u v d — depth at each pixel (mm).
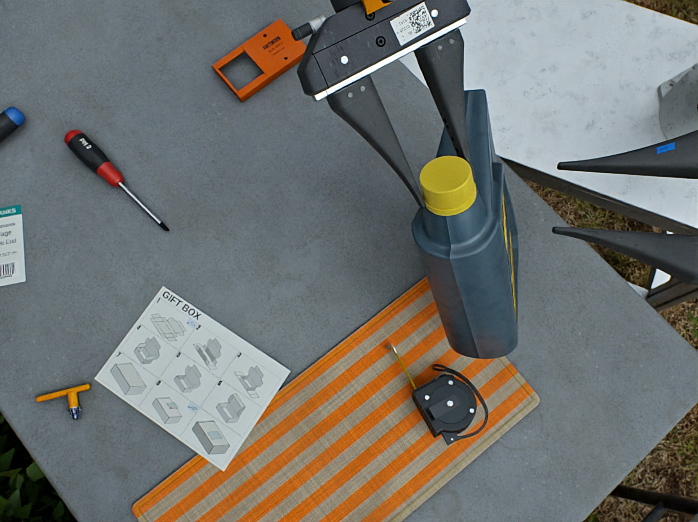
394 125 903
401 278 842
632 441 783
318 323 827
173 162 890
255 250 854
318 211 869
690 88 1008
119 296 838
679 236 500
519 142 1074
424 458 776
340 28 473
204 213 869
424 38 496
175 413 793
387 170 884
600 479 771
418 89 918
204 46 941
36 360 816
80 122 908
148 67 932
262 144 896
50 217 869
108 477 776
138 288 841
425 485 768
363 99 495
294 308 832
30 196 878
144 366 811
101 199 876
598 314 827
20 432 791
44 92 922
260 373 805
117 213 870
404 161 524
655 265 512
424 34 493
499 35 1131
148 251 855
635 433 786
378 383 801
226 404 795
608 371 807
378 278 842
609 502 1459
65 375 810
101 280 844
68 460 782
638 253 508
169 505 763
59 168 889
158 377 806
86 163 868
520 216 865
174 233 861
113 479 776
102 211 871
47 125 907
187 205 872
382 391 798
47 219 868
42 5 963
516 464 777
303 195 875
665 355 812
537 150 1070
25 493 1095
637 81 1105
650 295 1441
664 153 520
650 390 800
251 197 875
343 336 822
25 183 883
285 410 793
